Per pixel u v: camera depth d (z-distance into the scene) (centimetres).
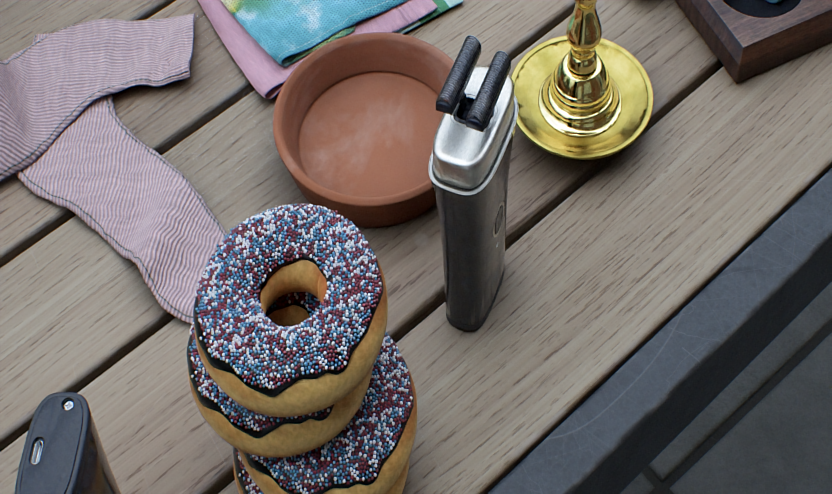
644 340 68.9
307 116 77.6
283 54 79.5
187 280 71.2
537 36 82.9
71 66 80.8
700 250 71.8
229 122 78.8
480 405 66.6
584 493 65.0
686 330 68.8
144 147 77.3
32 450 50.4
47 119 78.5
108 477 53.5
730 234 72.4
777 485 148.8
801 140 76.2
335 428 57.7
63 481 49.4
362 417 59.5
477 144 61.4
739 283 70.4
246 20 81.8
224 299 56.4
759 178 74.6
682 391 67.6
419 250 72.6
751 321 69.7
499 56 61.8
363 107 77.9
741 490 148.6
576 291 70.5
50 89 79.8
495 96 60.8
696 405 70.0
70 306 71.3
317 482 58.1
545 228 73.1
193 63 81.8
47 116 78.6
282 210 59.4
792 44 79.0
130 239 73.0
